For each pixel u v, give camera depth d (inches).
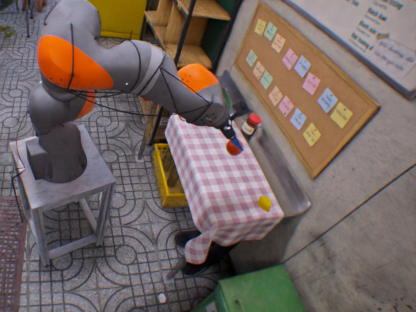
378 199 33.84
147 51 27.10
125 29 143.67
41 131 42.24
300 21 47.15
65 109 39.22
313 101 45.00
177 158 57.91
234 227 44.90
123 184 84.44
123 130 100.12
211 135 57.37
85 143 55.69
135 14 138.31
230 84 70.56
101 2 132.98
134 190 83.46
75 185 48.74
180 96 28.56
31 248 67.15
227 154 54.21
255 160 54.06
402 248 30.76
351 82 37.30
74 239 70.54
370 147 35.15
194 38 82.90
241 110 35.20
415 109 29.53
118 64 25.75
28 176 48.63
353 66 37.40
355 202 37.25
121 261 68.10
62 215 74.77
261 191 48.82
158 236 74.10
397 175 31.53
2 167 82.53
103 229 63.27
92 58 24.62
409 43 29.57
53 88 31.66
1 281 60.08
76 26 23.98
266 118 58.26
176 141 58.23
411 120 29.96
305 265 46.00
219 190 47.93
